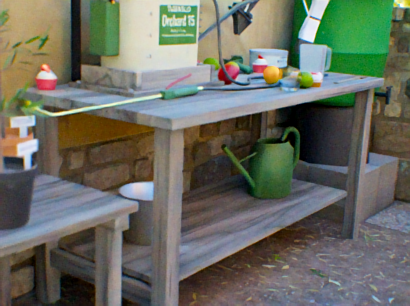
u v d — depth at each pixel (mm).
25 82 2055
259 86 2244
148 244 2143
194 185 2944
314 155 3181
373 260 2673
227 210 2538
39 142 2044
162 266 1798
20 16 1994
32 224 1465
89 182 2371
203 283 2392
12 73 2009
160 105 1827
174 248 1802
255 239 2269
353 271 2556
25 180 1407
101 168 2419
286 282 2429
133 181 2600
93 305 2183
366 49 3006
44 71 2009
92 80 2083
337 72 3033
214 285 2380
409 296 2356
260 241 2830
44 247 2123
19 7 1985
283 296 2312
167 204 1746
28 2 2009
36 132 2045
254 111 1956
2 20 1648
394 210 3327
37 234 1406
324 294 2342
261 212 2531
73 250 2111
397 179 3470
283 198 2723
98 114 1809
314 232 2967
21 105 2059
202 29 2749
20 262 2204
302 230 2987
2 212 1399
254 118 3102
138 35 1995
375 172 3157
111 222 1607
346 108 3117
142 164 2594
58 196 1696
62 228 1458
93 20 1984
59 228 1451
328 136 3150
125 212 1622
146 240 2137
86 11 2208
